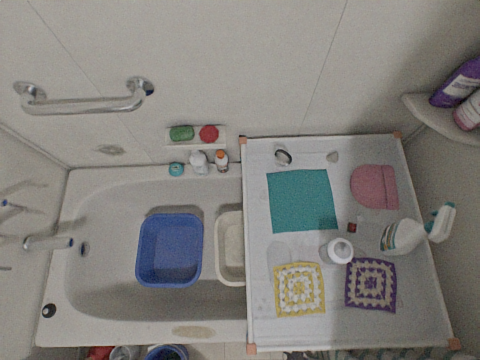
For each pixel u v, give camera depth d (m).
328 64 0.705
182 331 1.024
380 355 0.869
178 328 1.028
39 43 0.618
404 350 0.881
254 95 0.815
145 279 1.281
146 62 0.681
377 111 0.913
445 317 0.783
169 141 0.945
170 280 1.340
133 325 1.037
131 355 1.247
